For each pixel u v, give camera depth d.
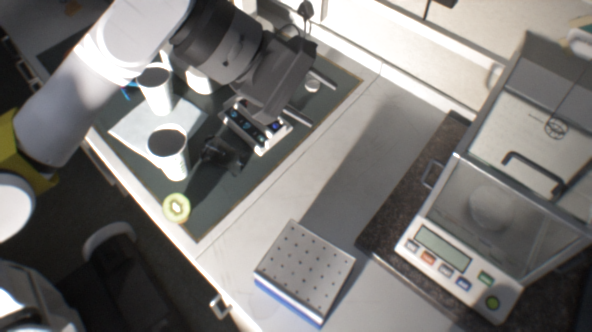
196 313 1.314
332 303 0.586
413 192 0.752
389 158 0.842
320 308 0.560
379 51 1.002
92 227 1.531
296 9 1.144
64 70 0.383
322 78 0.524
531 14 0.680
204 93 0.960
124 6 0.369
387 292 0.642
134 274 1.238
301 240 0.638
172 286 1.379
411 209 0.726
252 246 0.702
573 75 0.678
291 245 0.632
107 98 0.404
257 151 0.845
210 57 0.433
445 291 0.615
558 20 0.650
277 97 0.487
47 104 0.371
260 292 0.642
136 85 0.965
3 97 2.024
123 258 1.256
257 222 0.737
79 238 1.494
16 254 1.432
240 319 0.907
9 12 1.206
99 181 1.687
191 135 0.880
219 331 1.273
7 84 2.094
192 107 0.939
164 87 0.857
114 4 0.368
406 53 0.942
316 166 0.829
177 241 0.705
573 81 0.683
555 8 0.643
